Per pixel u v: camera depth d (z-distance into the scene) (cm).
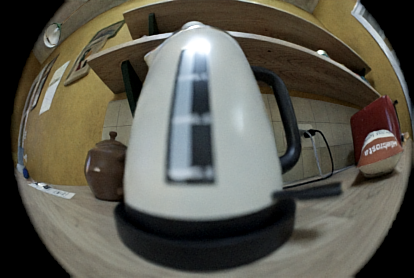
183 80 9.3
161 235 6.3
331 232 5.3
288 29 45.4
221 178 7.2
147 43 25.4
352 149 43.0
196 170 7.2
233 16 43.0
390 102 10.9
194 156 7.5
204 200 6.8
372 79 47.7
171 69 10.2
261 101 11.8
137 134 9.3
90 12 63.4
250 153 8.3
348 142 43.7
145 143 8.5
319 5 67.5
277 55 31.0
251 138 8.8
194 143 7.7
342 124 45.7
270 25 45.5
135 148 8.9
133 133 9.9
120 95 43.8
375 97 35.9
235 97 9.5
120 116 40.8
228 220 6.6
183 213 6.6
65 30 55.8
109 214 11.8
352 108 49.3
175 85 9.3
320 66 31.4
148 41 24.9
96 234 6.0
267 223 7.4
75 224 5.6
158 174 7.4
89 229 6.2
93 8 60.0
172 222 6.4
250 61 34.6
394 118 9.7
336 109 47.4
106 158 18.0
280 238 6.2
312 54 27.6
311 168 39.9
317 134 43.2
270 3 76.9
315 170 39.8
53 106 41.0
